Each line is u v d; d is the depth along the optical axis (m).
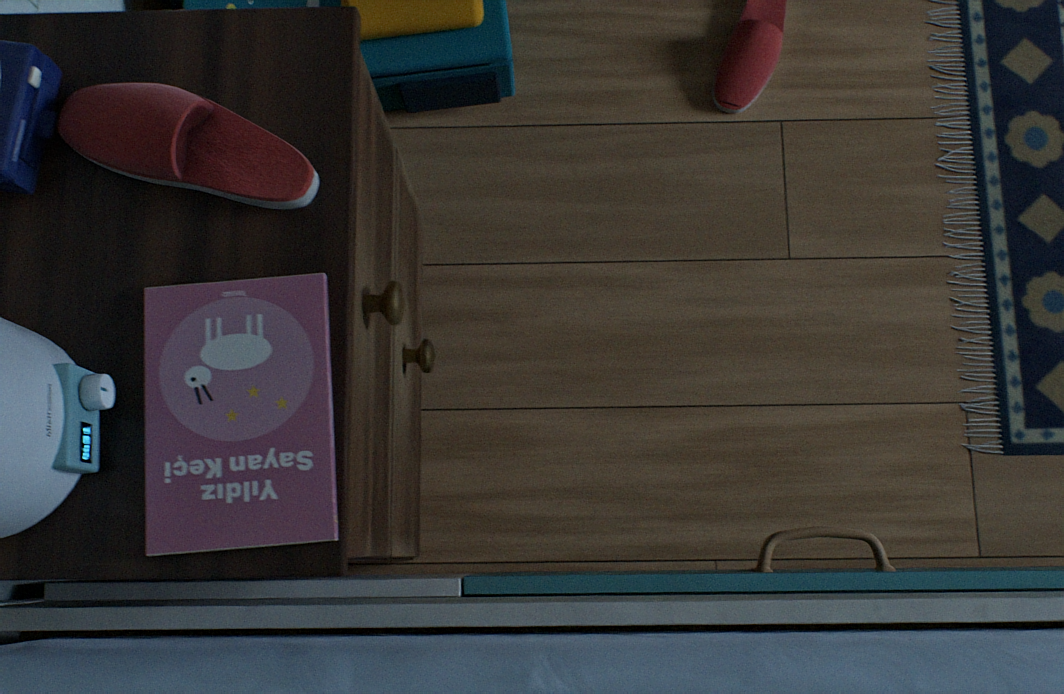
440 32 1.232
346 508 0.710
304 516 0.696
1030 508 1.233
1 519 0.652
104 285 0.741
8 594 0.993
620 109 1.343
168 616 0.854
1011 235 1.292
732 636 0.821
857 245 1.301
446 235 1.315
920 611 0.841
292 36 0.775
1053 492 1.236
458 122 1.345
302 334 0.720
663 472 1.251
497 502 1.248
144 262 0.743
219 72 0.771
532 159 1.333
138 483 0.712
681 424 1.262
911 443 1.251
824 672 0.748
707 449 1.255
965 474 1.242
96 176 0.757
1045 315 1.269
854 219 1.307
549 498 1.248
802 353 1.275
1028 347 1.264
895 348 1.274
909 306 1.284
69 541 0.706
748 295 1.291
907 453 1.249
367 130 0.849
